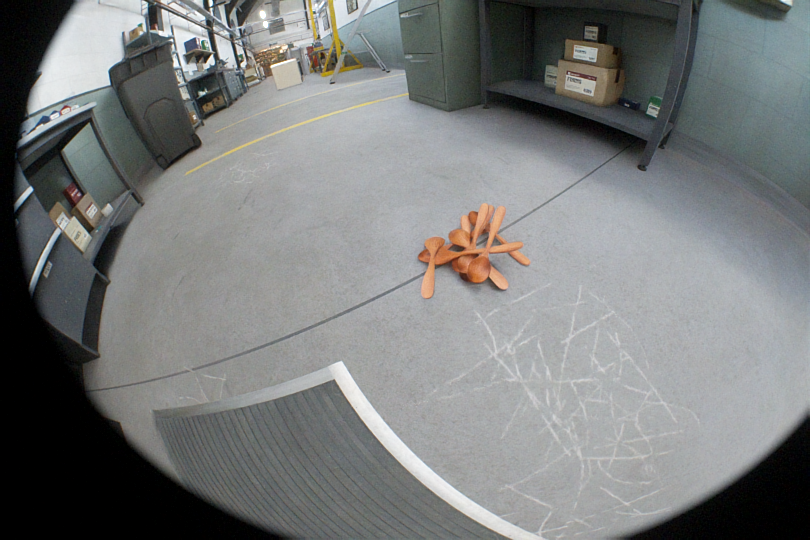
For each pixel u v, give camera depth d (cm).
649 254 46.8
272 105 217.2
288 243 55.4
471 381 29.5
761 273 31.3
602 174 75.2
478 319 39.5
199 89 270.5
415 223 60.8
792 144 33.9
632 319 34.7
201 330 30.0
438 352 34.3
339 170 84.3
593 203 63.5
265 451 11.0
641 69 83.6
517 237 55.5
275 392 23.4
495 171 78.6
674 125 84.4
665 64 72.4
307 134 119.7
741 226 47.2
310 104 183.8
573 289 42.8
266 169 90.2
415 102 150.7
